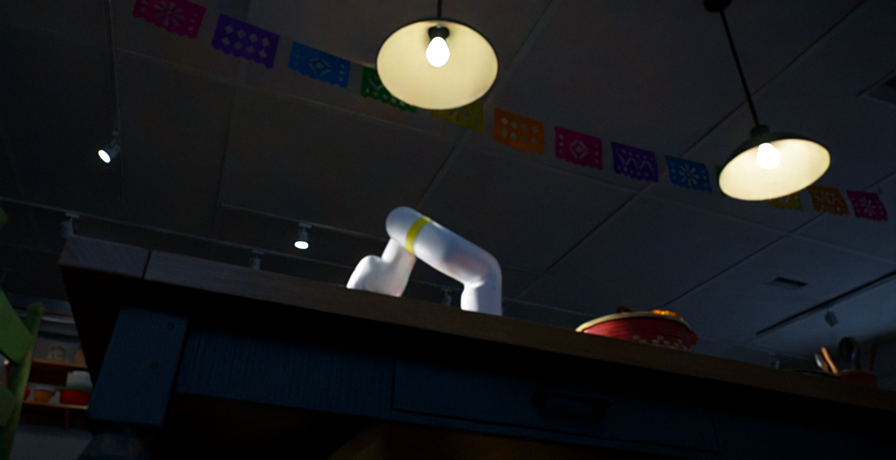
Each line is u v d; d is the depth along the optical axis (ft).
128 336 2.402
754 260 14.956
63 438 16.605
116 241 15.142
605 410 3.074
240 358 2.568
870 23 9.004
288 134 11.526
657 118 10.842
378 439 3.181
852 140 11.166
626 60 9.741
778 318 17.734
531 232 14.187
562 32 9.316
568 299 17.099
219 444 4.782
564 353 2.916
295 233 14.553
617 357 3.012
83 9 9.232
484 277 4.196
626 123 10.978
